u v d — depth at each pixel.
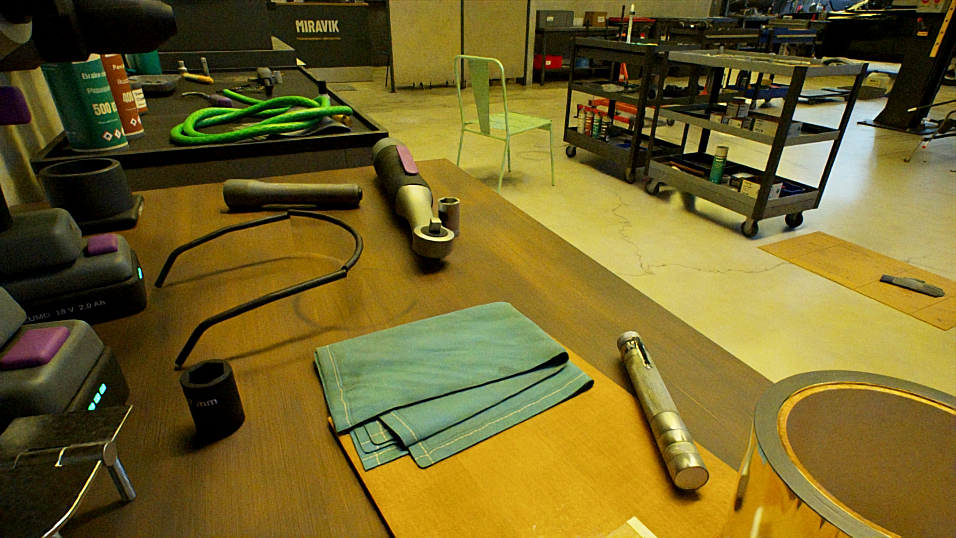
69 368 0.267
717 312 2.115
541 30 7.471
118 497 0.257
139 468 0.273
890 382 0.213
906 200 3.372
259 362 0.354
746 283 2.339
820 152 4.452
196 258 0.495
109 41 0.345
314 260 0.494
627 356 0.337
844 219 3.057
